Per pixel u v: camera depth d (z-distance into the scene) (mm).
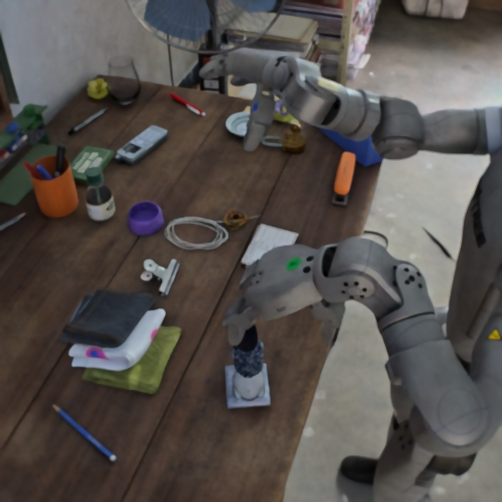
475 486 1496
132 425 848
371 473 1503
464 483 1505
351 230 1144
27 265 1083
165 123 1417
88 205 1139
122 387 893
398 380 553
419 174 2482
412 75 3104
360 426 1649
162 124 1414
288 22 2562
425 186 2424
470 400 517
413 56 3267
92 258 1096
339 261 578
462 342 789
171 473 794
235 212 1164
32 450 814
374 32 3489
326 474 1545
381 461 994
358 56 2867
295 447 822
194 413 863
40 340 959
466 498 1473
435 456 875
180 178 1264
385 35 3461
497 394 528
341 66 2817
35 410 863
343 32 2683
